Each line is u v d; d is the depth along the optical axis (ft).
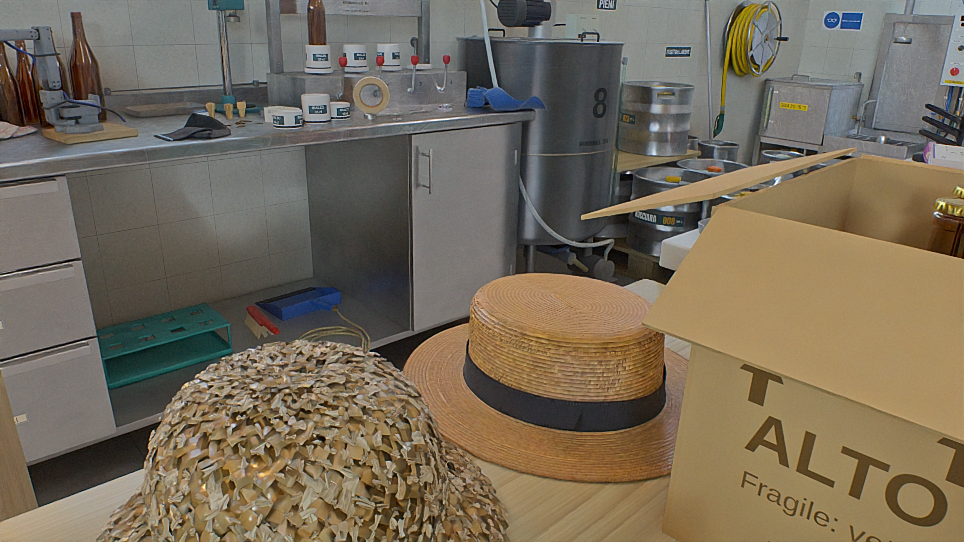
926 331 0.930
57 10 6.307
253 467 1.119
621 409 1.857
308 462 1.141
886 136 15.002
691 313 1.110
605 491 1.660
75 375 5.143
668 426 1.919
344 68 6.857
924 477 1.089
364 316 7.848
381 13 7.891
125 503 1.508
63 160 4.611
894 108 15.706
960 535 1.066
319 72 7.098
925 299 0.961
